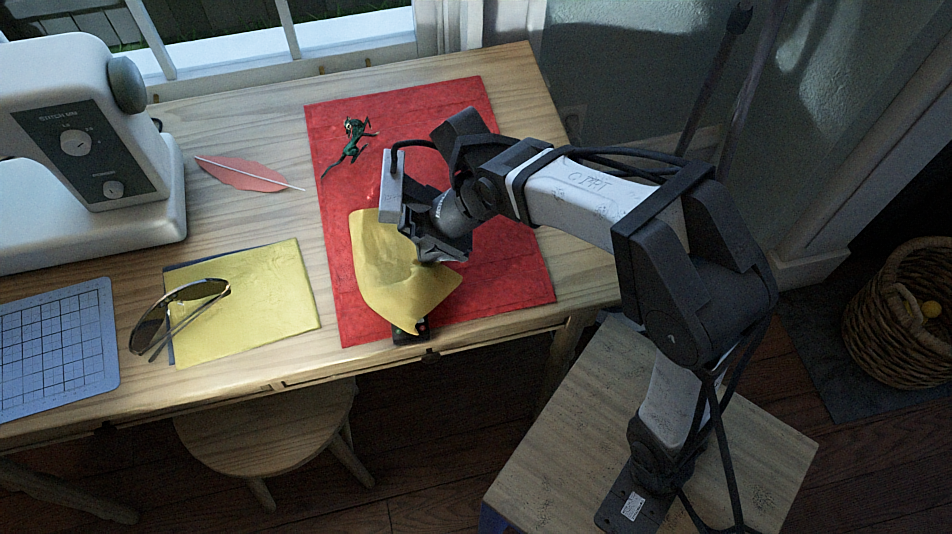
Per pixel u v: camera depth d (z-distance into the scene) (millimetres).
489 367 1668
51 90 739
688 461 774
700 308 508
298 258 964
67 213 924
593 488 833
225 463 1098
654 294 513
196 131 1080
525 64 1158
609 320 946
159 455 1557
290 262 961
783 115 1420
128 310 924
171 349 896
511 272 953
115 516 1387
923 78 1121
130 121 829
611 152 614
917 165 1332
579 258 969
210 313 921
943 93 1124
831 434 1591
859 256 1824
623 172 671
